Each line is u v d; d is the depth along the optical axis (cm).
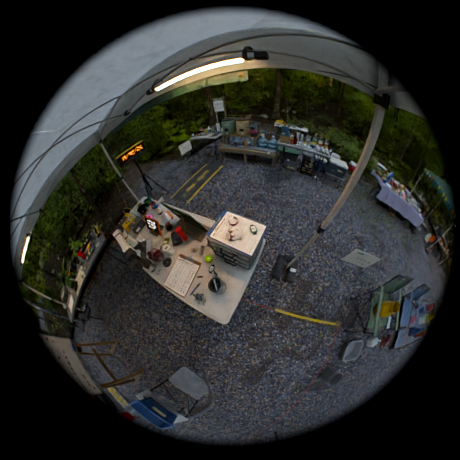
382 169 142.5
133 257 75.2
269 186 253.2
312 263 156.9
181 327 123.7
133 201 285.1
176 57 18.2
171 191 280.0
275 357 92.9
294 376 68.3
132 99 43.4
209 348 107.5
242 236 76.1
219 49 15.5
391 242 137.8
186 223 121.4
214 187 266.5
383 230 158.8
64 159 50.7
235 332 119.0
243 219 83.0
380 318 54.5
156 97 44.4
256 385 68.8
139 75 23.8
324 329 100.9
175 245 108.6
